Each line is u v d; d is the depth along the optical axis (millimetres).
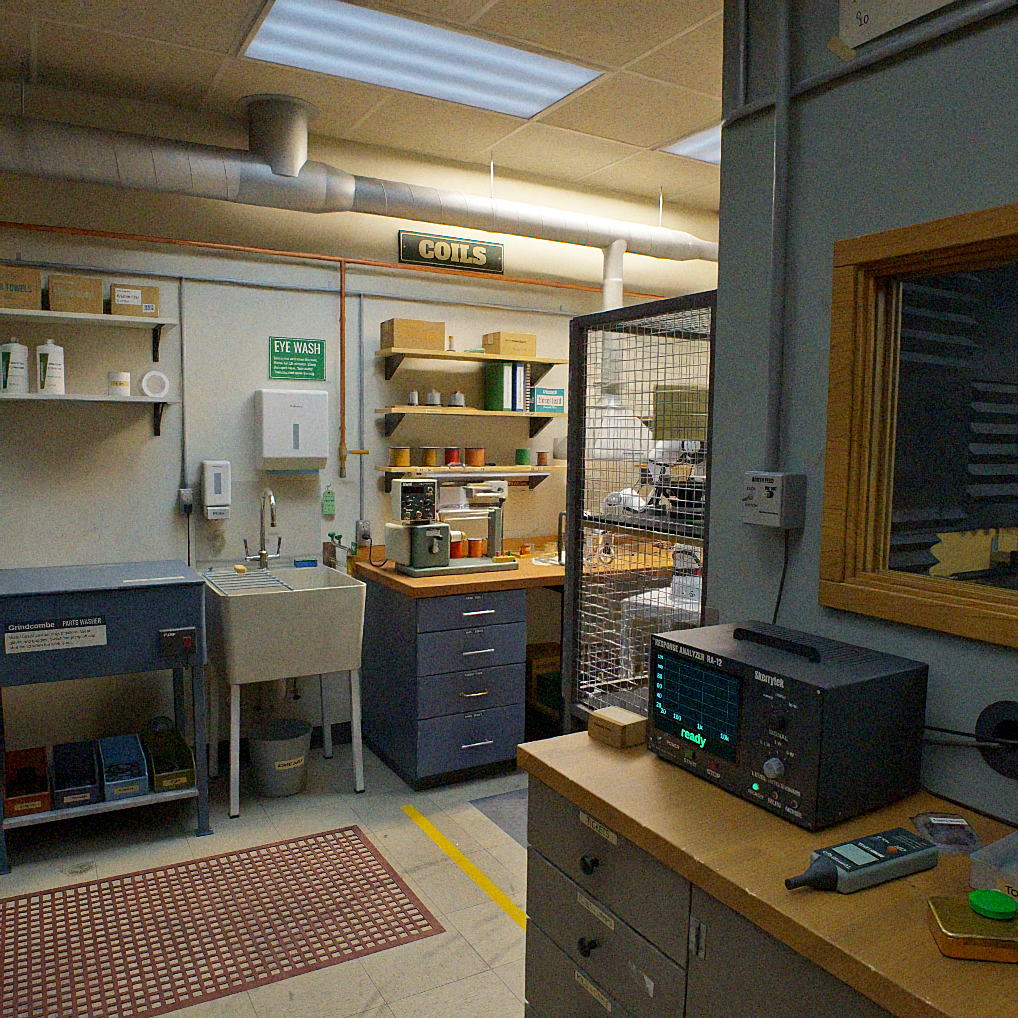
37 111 3063
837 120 1419
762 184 1574
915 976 842
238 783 3125
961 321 1882
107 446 3304
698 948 1117
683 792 1301
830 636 1481
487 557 3824
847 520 1438
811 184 1475
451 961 2288
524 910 2550
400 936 2397
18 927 2367
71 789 2780
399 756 3508
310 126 3514
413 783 3413
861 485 1427
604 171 4094
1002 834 1155
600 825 1310
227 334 3498
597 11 2510
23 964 2200
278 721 3519
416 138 3656
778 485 1495
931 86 1264
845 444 1422
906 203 1314
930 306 1858
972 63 1204
